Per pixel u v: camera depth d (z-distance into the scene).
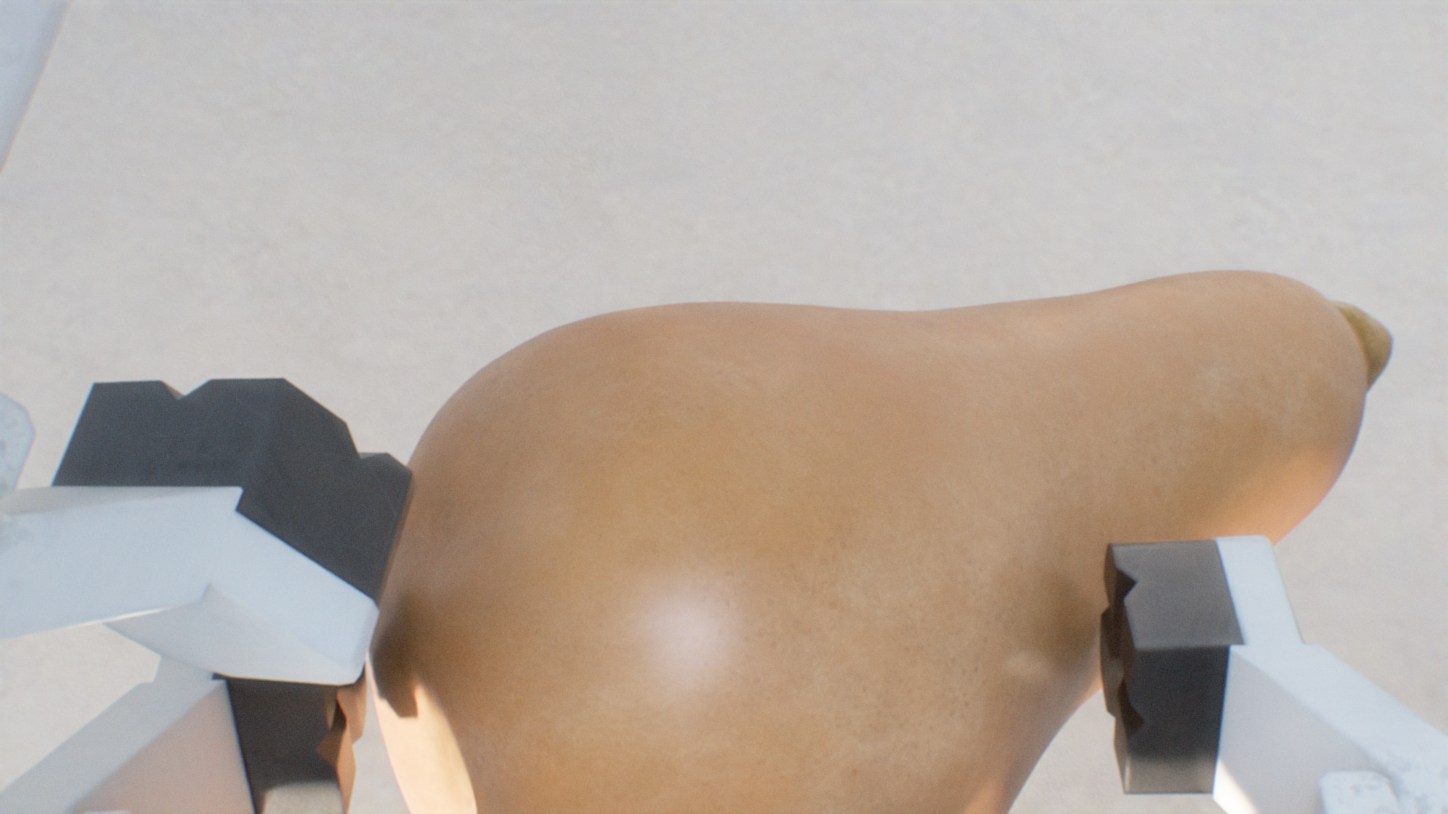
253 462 0.145
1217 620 0.201
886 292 0.426
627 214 0.430
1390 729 0.187
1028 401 0.219
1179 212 0.435
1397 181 0.440
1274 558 0.207
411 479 0.157
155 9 0.443
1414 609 0.406
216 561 0.141
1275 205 0.437
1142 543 0.211
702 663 0.190
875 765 0.194
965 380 0.216
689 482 0.195
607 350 0.209
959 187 0.435
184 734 0.196
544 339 0.216
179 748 0.196
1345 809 0.180
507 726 0.196
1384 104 0.447
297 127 0.434
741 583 0.191
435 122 0.436
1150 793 0.209
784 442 0.198
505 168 0.433
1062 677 0.215
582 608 0.192
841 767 0.193
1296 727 0.193
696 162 0.435
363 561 0.153
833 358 0.209
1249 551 0.208
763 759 0.191
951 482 0.205
